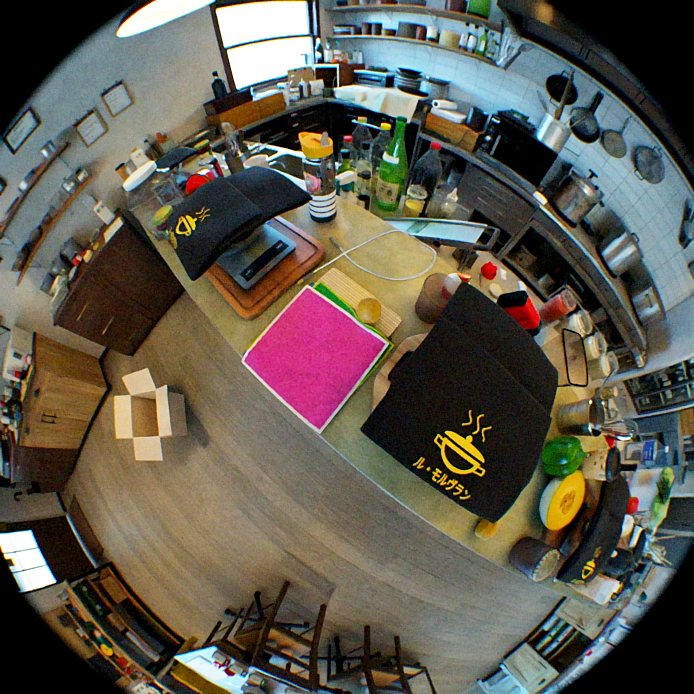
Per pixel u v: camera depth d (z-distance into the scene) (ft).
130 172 2.089
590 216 2.892
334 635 2.702
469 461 0.819
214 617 2.656
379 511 3.890
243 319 1.517
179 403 4.315
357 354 1.401
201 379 4.691
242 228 1.196
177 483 3.949
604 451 0.764
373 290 1.570
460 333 0.971
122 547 3.030
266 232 1.581
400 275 1.608
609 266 2.515
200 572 3.207
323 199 1.506
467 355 0.947
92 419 4.194
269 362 1.390
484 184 3.836
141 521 3.486
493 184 3.574
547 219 3.173
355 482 4.088
